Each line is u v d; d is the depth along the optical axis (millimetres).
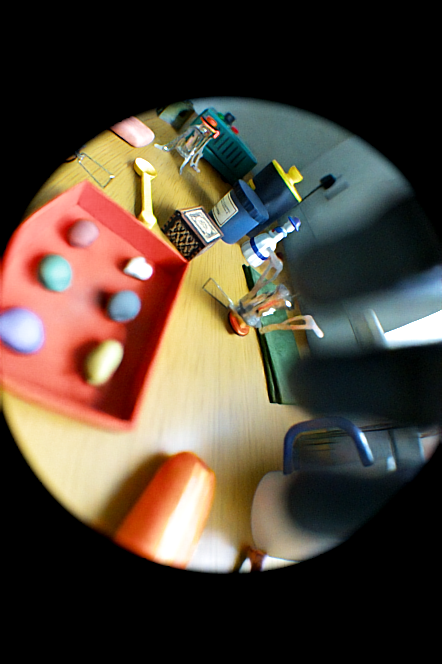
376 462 148
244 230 337
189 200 323
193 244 238
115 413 129
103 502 104
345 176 652
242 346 272
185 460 130
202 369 204
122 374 143
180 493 113
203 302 247
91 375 115
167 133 376
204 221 257
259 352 298
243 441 207
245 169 465
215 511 153
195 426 173
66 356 120
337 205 626
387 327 392
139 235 184
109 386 133
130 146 260
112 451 121
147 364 139
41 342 102
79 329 132
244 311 251
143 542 86
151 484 117
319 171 774
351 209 578
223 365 230
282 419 275
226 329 260
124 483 117
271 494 178
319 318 480
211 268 290
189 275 247
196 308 233
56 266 118
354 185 605
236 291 318
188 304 226
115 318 143
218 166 460
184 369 188
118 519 105
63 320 126
